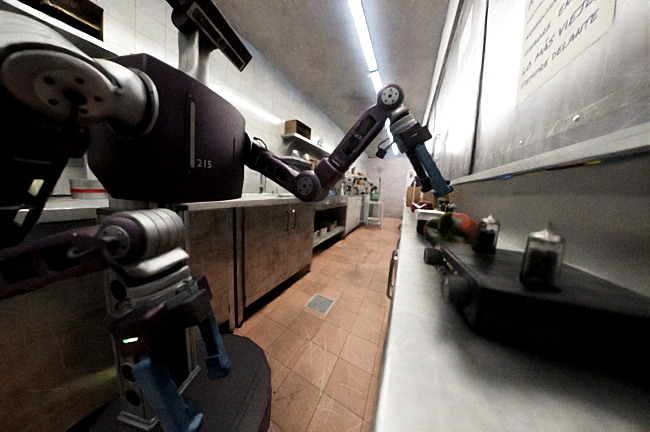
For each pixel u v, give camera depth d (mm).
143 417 436
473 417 67
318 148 2685
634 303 91
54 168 216
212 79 1353
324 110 3015
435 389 78
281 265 1390
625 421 65
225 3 1229
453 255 165
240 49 423
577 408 70
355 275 1886
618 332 83
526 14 338
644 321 79
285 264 1439
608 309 85
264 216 1168
